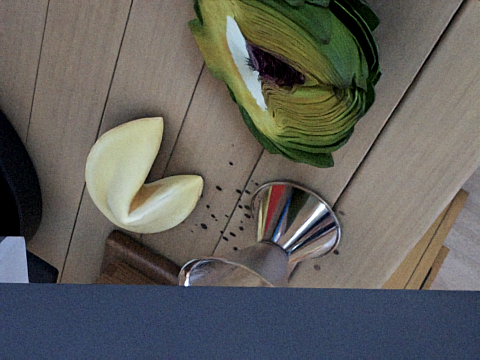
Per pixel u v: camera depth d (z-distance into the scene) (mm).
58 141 555
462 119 399
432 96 399
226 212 519
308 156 393
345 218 474
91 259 622
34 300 115
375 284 495
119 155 499
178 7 439
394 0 378
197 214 533
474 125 398
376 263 484
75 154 555
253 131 425
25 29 504
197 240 549
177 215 518
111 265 577
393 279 1453
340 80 327
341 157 448
